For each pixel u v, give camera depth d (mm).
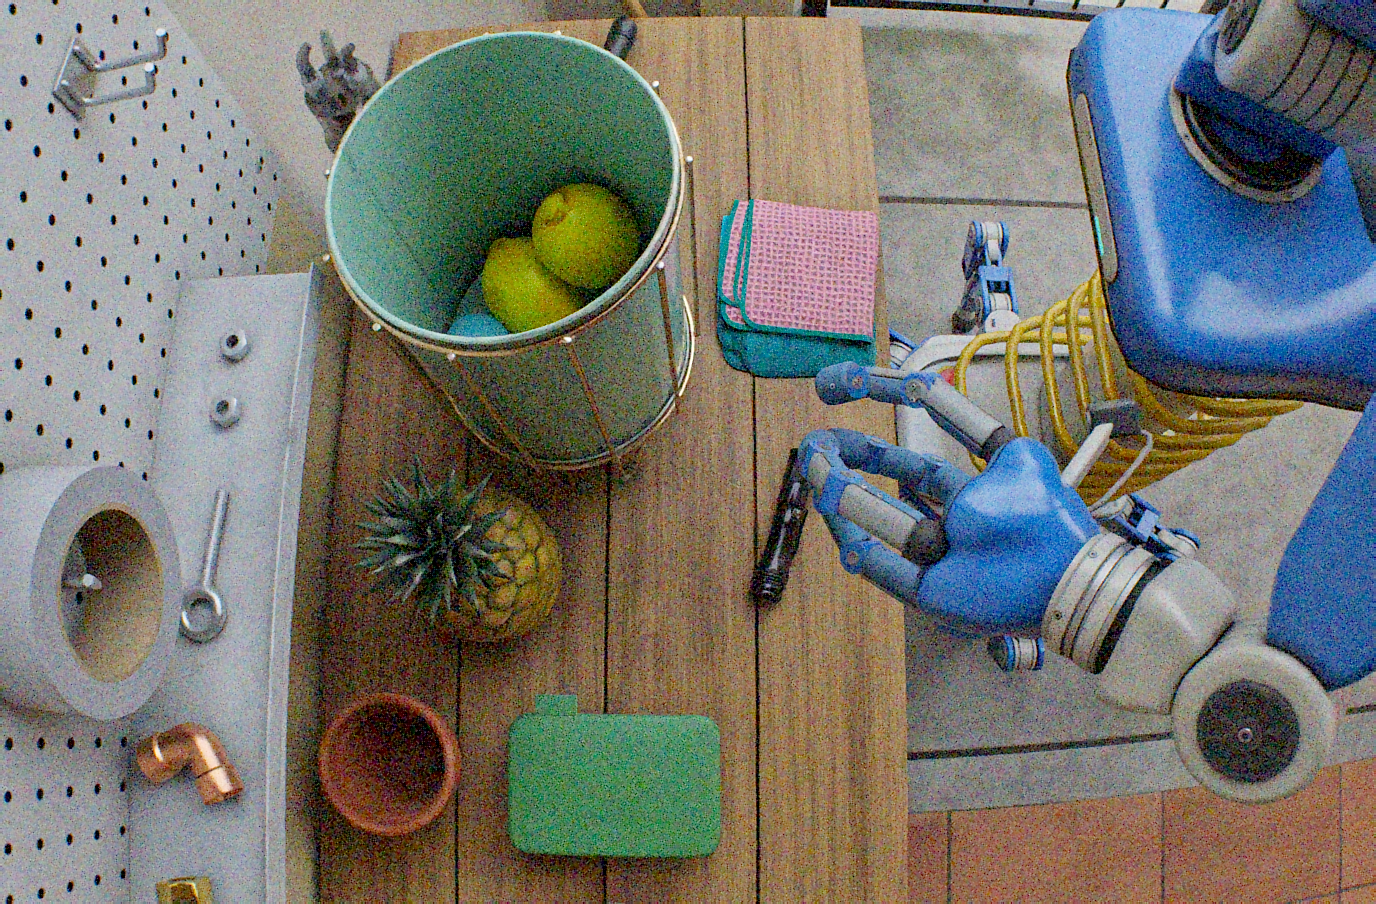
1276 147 619
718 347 855
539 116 633
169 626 420
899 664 774
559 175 711
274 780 449
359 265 557
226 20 605
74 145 416
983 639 1600
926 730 1560
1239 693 321
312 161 784
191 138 537
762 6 1891
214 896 436
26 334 387
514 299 717
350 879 729
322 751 664
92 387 445
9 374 375
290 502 492
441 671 780
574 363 527
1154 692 354
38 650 322
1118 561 382
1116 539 394
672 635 785
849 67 938
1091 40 660
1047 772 1530
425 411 844
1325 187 610
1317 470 1665
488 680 777
